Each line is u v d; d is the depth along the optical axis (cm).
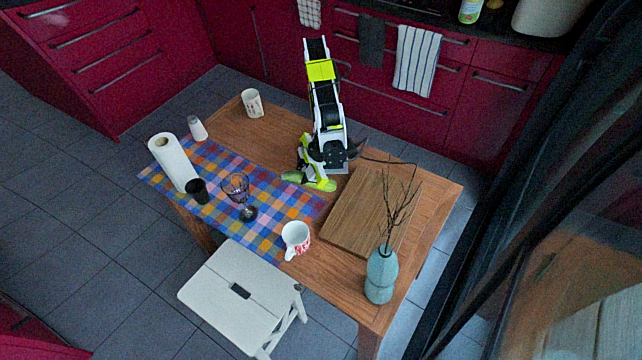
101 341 175.6
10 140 262.3
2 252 209.1
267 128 149.0
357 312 101.0
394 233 112.6
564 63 131.7
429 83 185.3
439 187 125.5
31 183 237.9
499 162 202.2
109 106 240.0
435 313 172.4
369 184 124.9
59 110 280.8
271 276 141.6
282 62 249.6
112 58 229.3
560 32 145.2
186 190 120.9
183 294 139.6
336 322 172.7
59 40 205.7
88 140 259.8
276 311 133.3
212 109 274.0
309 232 108.1
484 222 200.6
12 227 218.5
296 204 124.4
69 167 244.8
